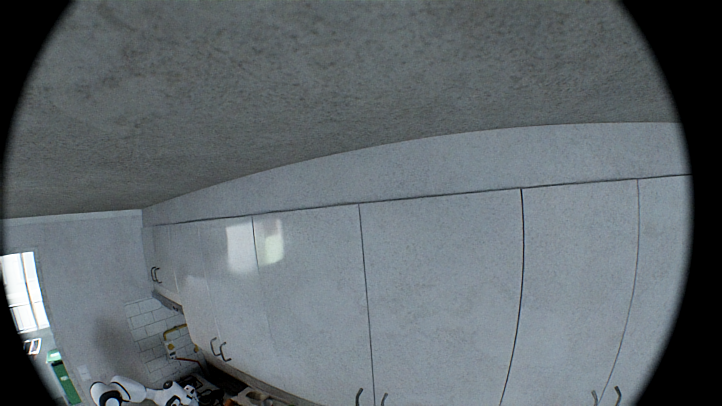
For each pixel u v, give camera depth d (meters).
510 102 0.314
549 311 0.405
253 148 0.499
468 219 0.495
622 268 0.310
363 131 0.474
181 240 1.056
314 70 0.229
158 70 0.158
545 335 0.406
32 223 0.647
